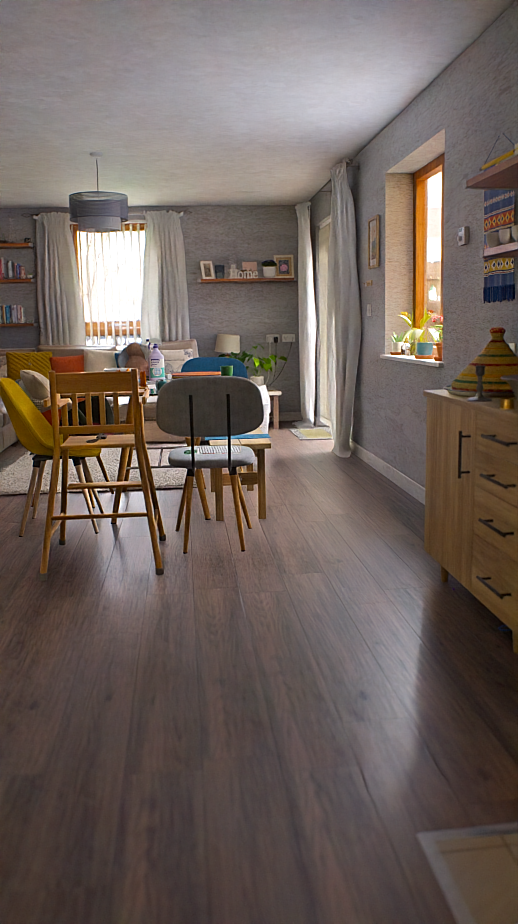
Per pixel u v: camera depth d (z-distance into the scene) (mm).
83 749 1947
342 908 1384
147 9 3097
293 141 5451
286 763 1871
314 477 5436
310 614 2852
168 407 3474
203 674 2370
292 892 1429
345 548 3690
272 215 8355
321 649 2539
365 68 3891
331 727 2037
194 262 8354
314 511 4440
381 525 4099
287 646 2569
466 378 2850
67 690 2275
